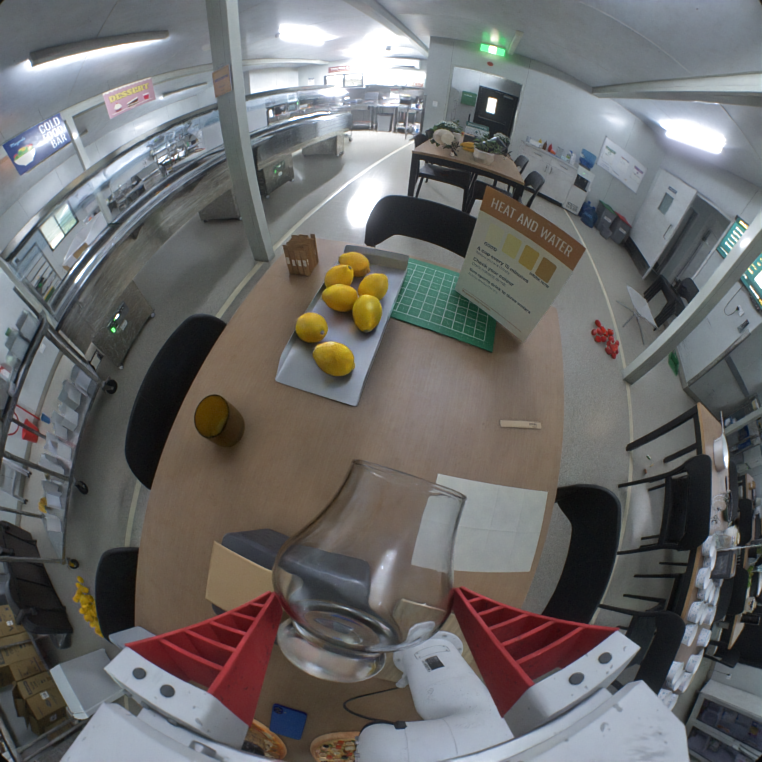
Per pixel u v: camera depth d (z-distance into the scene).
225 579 0.210
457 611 0.076
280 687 0.185
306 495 0.410
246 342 0.539
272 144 1.682
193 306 1.533
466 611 0.067
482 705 0.071
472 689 0.107
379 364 0.527
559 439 0.467
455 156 1.323
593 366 1.453
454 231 0.802
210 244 1.895
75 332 0.693
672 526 0.494
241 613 0.058
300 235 0.585
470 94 2.989
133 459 0.363
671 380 1.482
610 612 0.603
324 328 0.494
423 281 0.635
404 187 2.406
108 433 1.044
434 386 0.511
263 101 1.834
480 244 0.478
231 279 1.647
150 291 1.640
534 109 1.696
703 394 1.207
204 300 1.557
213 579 0.206
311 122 1.952
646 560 0.732
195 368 0.572
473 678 0.134
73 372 0.853
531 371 0.537
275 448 0.443
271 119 3.446
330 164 2.832
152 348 1.367
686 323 0.697
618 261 2.377
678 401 1.369
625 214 2.360
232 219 2.098
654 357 1.074
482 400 0.502
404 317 0.579
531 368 0.541
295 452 0.442
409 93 3.500
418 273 0.648
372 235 0.908
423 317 0.582
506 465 0.444
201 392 0.480
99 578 0.160
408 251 1.807
